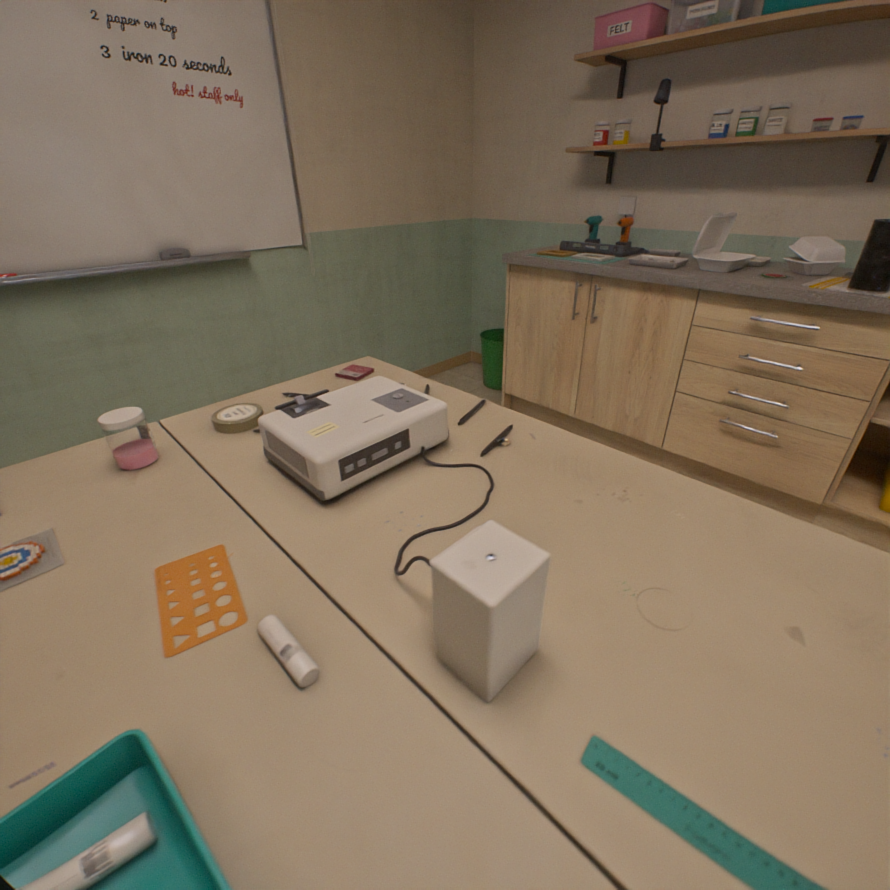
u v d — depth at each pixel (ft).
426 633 1.780
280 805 1.284
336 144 7.252
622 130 6.845
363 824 1.244
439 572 1.434
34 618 1.851
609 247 6.940
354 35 6.894
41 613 1.872
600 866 1.175
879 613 1.833
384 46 7.275
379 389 3.078
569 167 8.023
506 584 1.364
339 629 1.799
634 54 6.476
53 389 5.723
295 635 1.775
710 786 1.315
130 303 6.003
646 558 2.120
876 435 6.282
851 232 5.801
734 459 6.015
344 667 1.655
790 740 1.421
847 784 1.313
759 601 1.893
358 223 7.996
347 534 2.290
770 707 1.510
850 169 5.610
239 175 6.379
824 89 5.523
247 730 1.462
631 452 7.318
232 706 1.531
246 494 2.590
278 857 1.184
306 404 2.835
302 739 1.438
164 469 2.823
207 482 2.696
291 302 7.605
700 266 5.877
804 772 1.343
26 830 1.156
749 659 1.663
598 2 6.838
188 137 5.821
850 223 5.779
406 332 9.638
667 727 1.459
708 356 5.792
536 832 1.225
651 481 2.663
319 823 1.246
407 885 1.134
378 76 7.367
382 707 1.526
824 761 1.368
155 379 6.517
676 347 6.034
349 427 2.608
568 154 7.954
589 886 1.129
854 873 1.133
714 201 6.705
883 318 4.521
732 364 5.628
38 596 1.951
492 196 9.339
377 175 7.945
